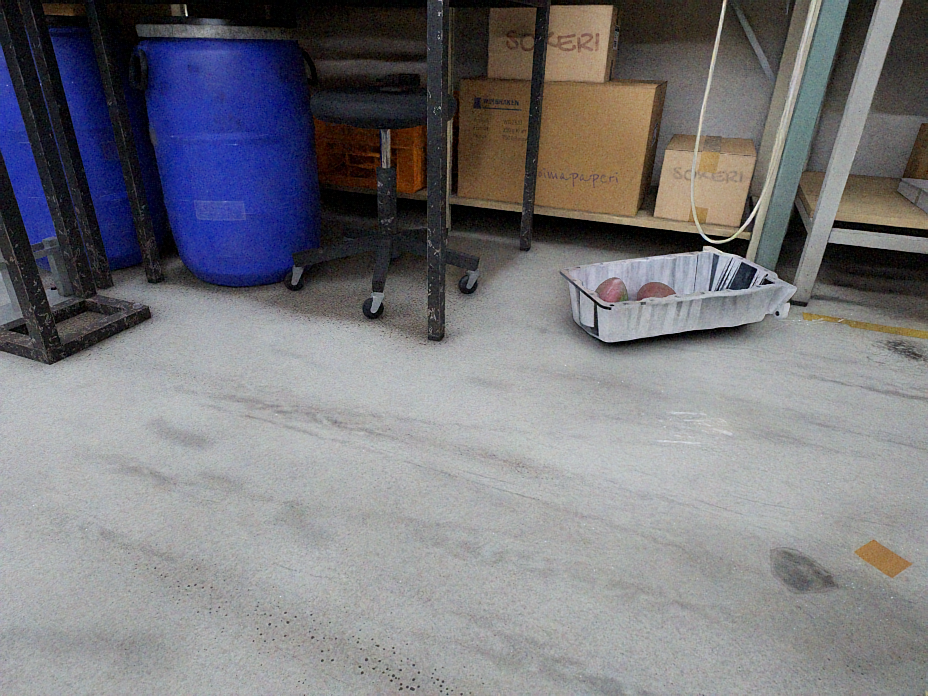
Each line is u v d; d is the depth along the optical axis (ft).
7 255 3.537
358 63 8.126
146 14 7.179
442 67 3.445
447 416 3.413
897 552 2.555
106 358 3.945
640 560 2.488
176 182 4.674
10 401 3.465
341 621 2.201
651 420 3.416
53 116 4.394
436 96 3.522
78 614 2.206
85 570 2.387
